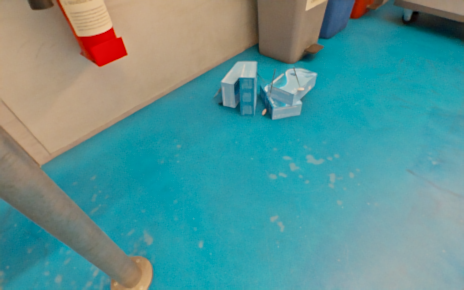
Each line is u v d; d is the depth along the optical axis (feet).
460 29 4.748
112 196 2.508
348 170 2.571
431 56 4.109
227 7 3.869
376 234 2.086
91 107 3.005
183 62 3.734
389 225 2.135
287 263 1.965
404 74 3.779
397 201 2.290
